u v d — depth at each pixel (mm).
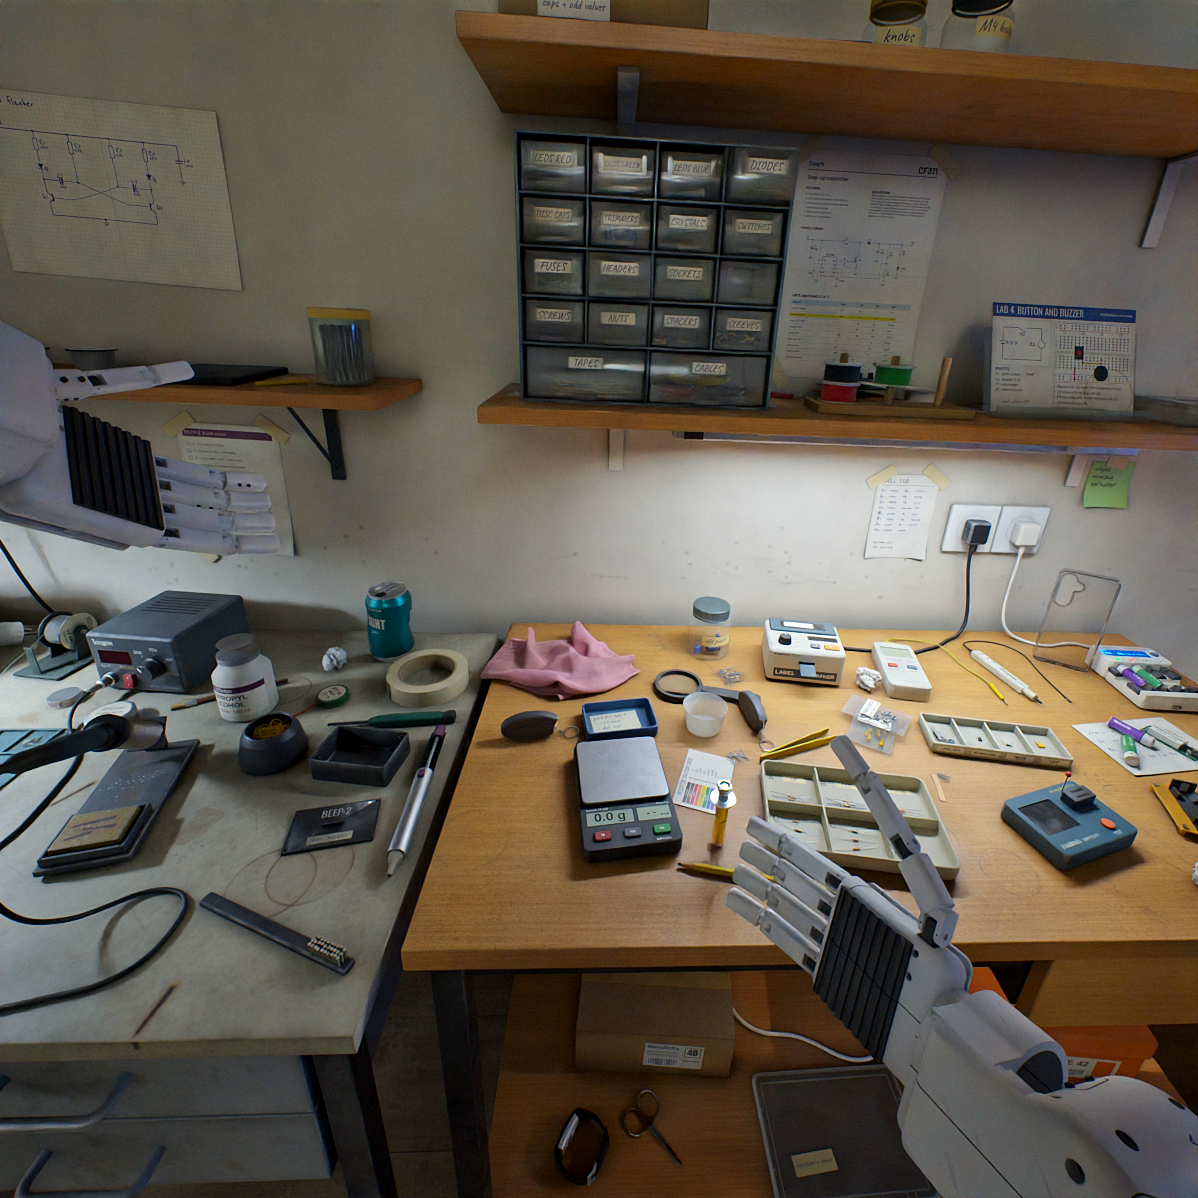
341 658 872
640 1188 788
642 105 698
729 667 902
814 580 1019
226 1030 446
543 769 686
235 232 789
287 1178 540
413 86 740
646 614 1029
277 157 760
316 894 551
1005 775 712
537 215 640
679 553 989
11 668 848
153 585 967
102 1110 452
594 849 565
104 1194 484
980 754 735
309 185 773
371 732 724
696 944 504
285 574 971
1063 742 775
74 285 803
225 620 865
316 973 487
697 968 542
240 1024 450
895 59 562
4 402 283
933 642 1003
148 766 672
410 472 918
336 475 909
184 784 665
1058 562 1028
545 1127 842
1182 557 1036
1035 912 547
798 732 768
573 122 761
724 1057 889
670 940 506
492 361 864
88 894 540
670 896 544
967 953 521
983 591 1043
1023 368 791
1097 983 551
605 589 1007
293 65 726
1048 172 807
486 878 553
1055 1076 313
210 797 650
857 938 381
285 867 575
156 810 618
